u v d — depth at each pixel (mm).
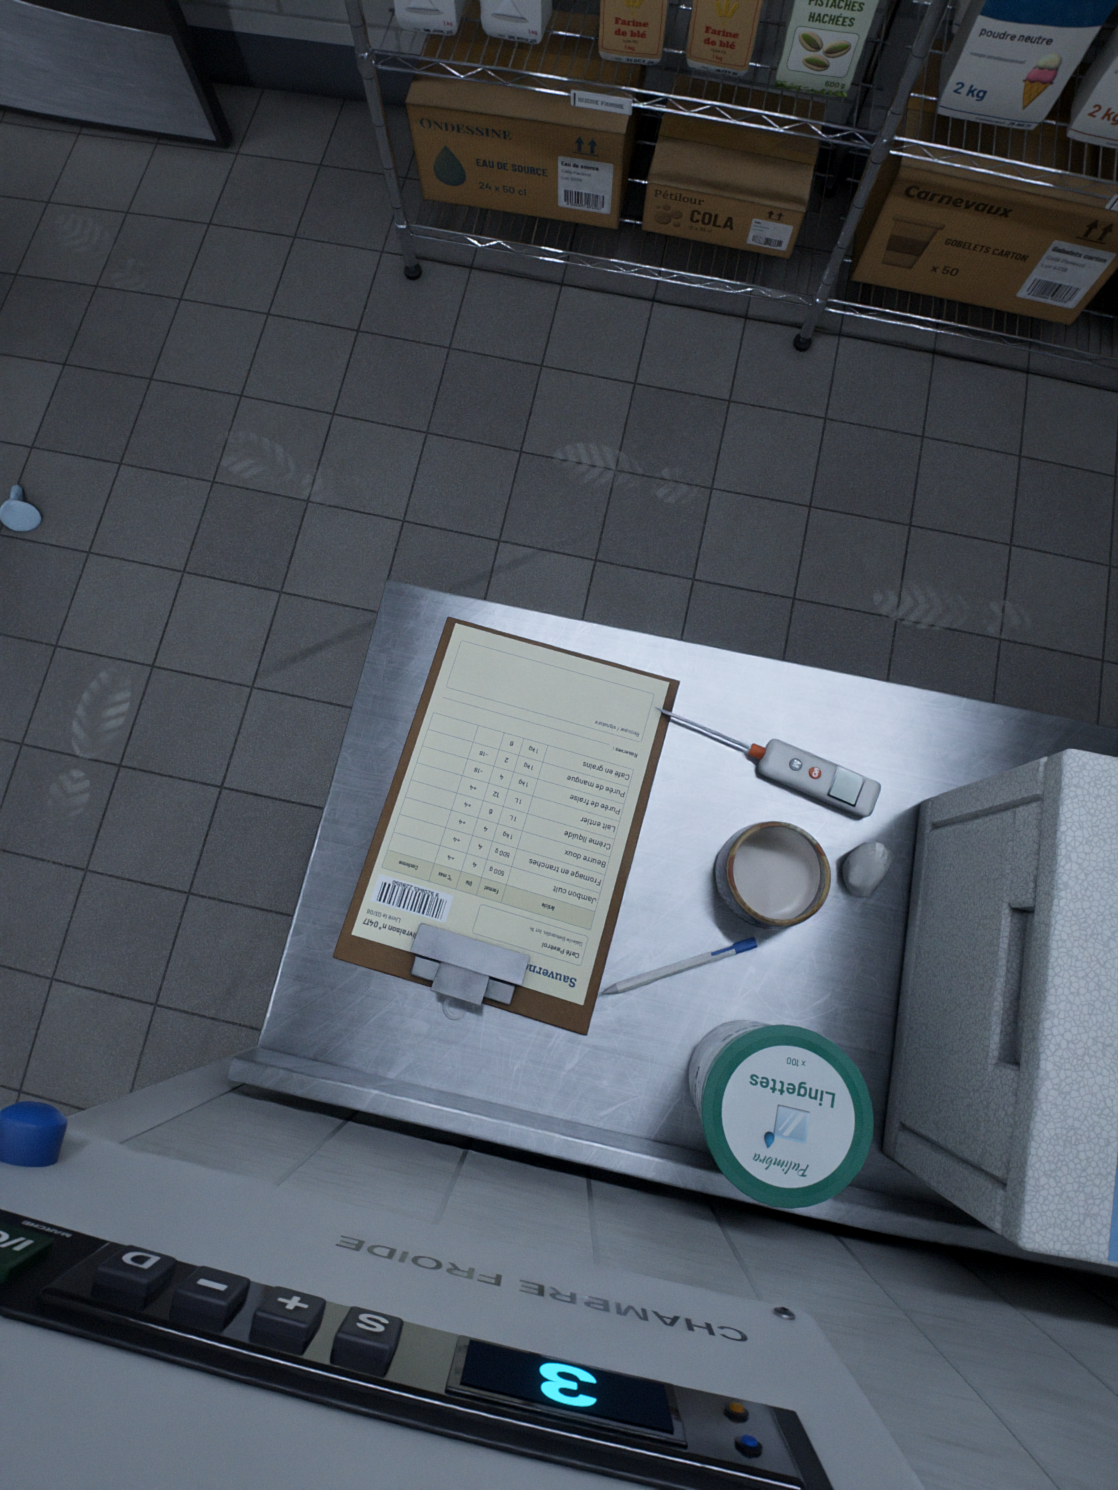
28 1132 293
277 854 1719
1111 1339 602
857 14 1282
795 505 1866
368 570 1844
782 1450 210
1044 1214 525
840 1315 547
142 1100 669
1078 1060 544
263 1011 1657
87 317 1981
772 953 802
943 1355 510
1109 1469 428
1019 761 837
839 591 1824
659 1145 754
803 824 826
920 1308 588
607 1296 300
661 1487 193
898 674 1785
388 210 2032
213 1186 318
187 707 1783
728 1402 229
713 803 831
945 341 1947
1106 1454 440
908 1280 646
